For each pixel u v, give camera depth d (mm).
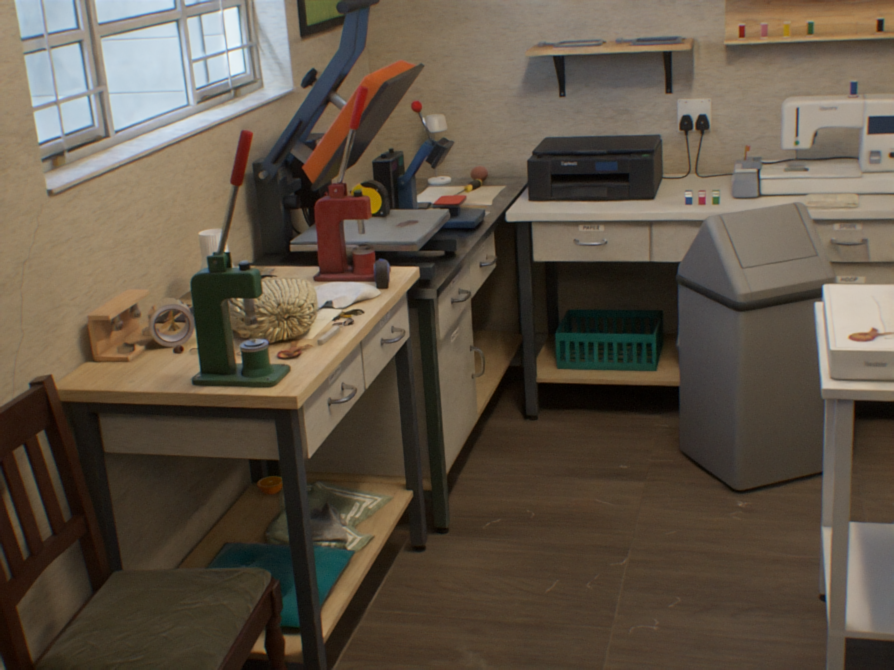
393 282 3341
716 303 3814
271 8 4053
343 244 3403
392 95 3567
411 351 3518
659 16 4560
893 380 2586
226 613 2499
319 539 3288
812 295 3767
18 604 2656
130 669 2337
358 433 3802
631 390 4781
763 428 3852
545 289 5002
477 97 4819
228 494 3677
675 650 3121
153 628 2458
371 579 3555
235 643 2452
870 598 2883
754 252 3760
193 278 2646
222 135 3601
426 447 3761
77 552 2879
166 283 3282
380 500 3568
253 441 2739
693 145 4679
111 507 2877
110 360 2878
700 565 3506
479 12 4713
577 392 4799
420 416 3732
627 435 4384
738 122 4612
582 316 4799
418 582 3522
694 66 4586
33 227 2689
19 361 2646
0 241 2575
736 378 3782
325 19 4384
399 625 3316
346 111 3441
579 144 4512
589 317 4995
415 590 3481
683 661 3074
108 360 2879
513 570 3549
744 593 3351
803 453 3932
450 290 3732
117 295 3038
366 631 3299
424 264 3565
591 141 4552
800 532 3646
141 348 2920
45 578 2753
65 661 2378
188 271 3404
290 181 3913
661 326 4687
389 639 3255
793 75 4513
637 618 3271
